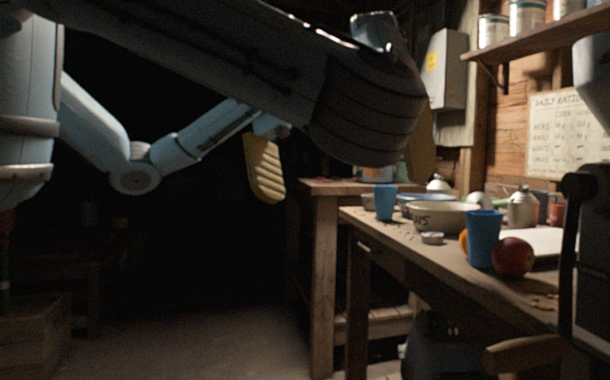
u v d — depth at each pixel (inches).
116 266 125.79
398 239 39.68
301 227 167.51
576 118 53.13
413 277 39.04
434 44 78.63
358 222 50.84
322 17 178.33
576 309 19.62
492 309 25.21
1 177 19.92
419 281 37.83
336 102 15.18
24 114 20.82
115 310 105.53
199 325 99.02
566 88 54.87
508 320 23.77
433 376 46.53
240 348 88.69
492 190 68.73
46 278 85.97
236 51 14.80
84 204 137.42
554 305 23.57
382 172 82.98
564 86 56.82
